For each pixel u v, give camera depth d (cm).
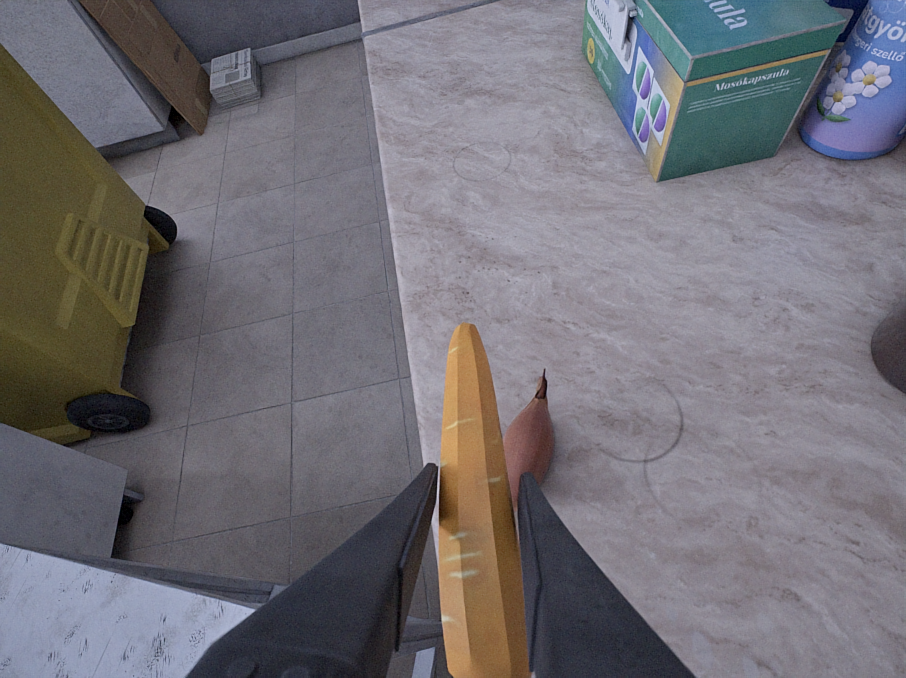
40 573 50.5
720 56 31.0
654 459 28.4
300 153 203.9
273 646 8.2
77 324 124.2
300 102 224.6
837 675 22.1
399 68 55.2
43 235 122.9
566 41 52.4
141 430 145.0
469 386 19.2
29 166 124.0
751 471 27.2
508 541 15.9
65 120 138.7
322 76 233.3
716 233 36.0
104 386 128.5
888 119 34.0
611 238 37.4
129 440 143.8
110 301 135.6
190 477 134.1
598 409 30.5
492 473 17.1
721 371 30.4
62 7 169.6
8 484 97.3
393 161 46.7
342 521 120.7
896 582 23.5
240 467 133.2
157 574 70.9
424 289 37.9
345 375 142.9
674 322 32.8
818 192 36.3
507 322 35.0
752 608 23.9
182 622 45.7
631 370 31.5
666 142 36.3
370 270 162.8
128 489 135.4
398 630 11.3
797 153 38.7
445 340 35.1
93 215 142.0
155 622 46.1
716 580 24.8
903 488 25.5
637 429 29.5
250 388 146.2
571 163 42.4
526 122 46.4
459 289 37.3
